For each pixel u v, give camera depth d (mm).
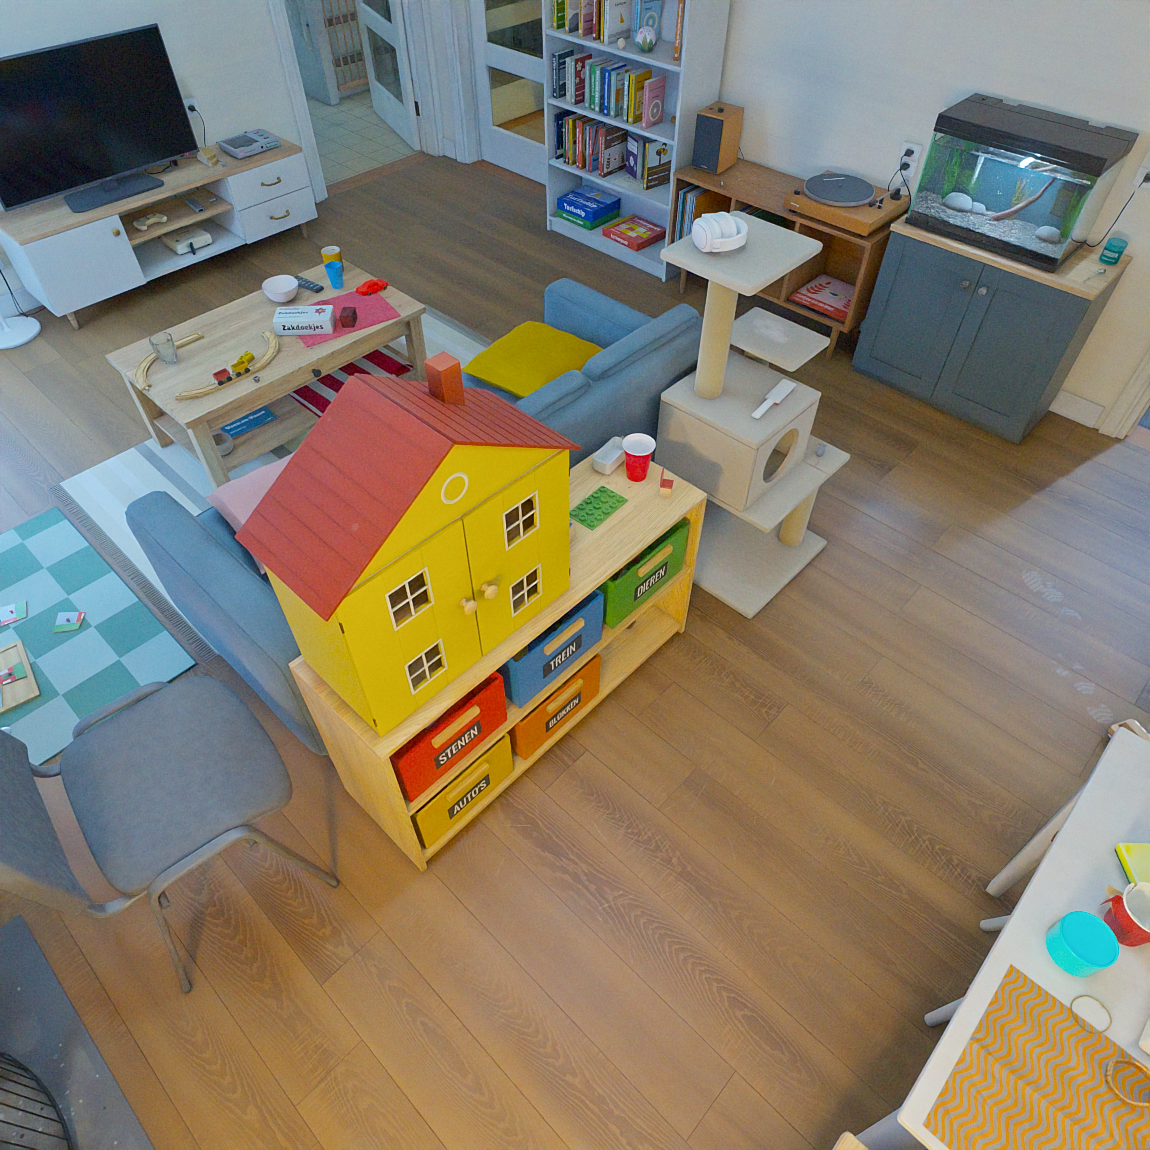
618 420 2453
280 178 4320
